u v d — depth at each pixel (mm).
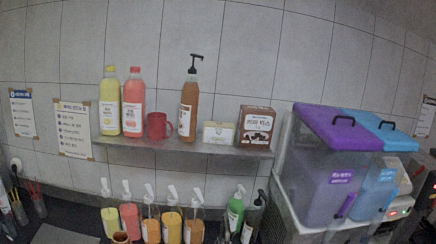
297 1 953
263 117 984
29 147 1102
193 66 927
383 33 1012
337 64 1059
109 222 997
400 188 867
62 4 875
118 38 962
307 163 817
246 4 951
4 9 821
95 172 1174
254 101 1098
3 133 1060
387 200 685
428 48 1044
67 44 944
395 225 968
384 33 1012
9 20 850
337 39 1018
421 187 885
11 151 1103
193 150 948
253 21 978
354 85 1100
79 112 1055
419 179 908
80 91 1026
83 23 921
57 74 986
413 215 951
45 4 860
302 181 806
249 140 1013
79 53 966
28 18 868
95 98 1043
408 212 889
